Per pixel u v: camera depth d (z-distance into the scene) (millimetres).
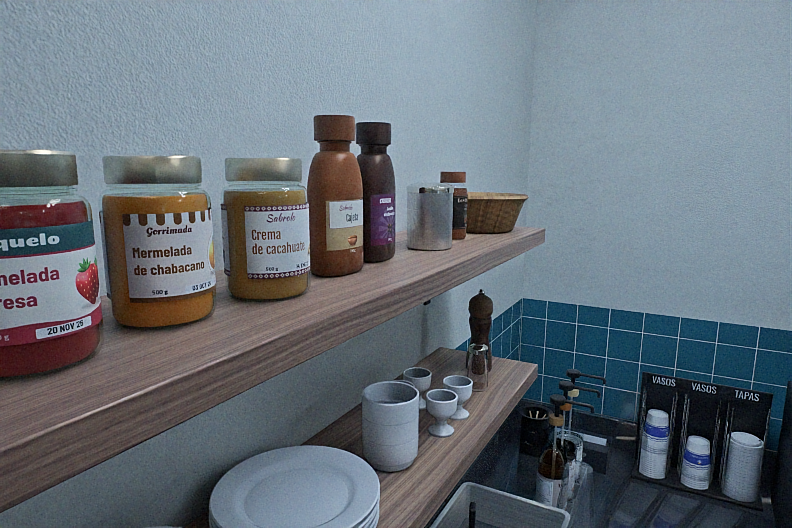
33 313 298
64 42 458
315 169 573
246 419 698
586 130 1666
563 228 1747
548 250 1782
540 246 1793
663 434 1552
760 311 1520
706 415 1560
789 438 1323
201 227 406
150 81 532
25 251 292
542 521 1080
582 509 1447
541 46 1690
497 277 1585
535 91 1721
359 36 843
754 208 1488
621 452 1738
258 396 715
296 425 794
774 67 1417
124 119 512
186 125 574
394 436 715
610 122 1629
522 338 1873
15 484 239
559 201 1740
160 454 584
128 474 552
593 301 1738
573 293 1765
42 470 249
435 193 765
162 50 541
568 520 1033
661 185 1590
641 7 1542
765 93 1435
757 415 1497
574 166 1700
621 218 1658
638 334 1686
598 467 1616
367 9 856
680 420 1596
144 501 572
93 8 476
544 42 1684
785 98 1416
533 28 1671
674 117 1546
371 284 558
